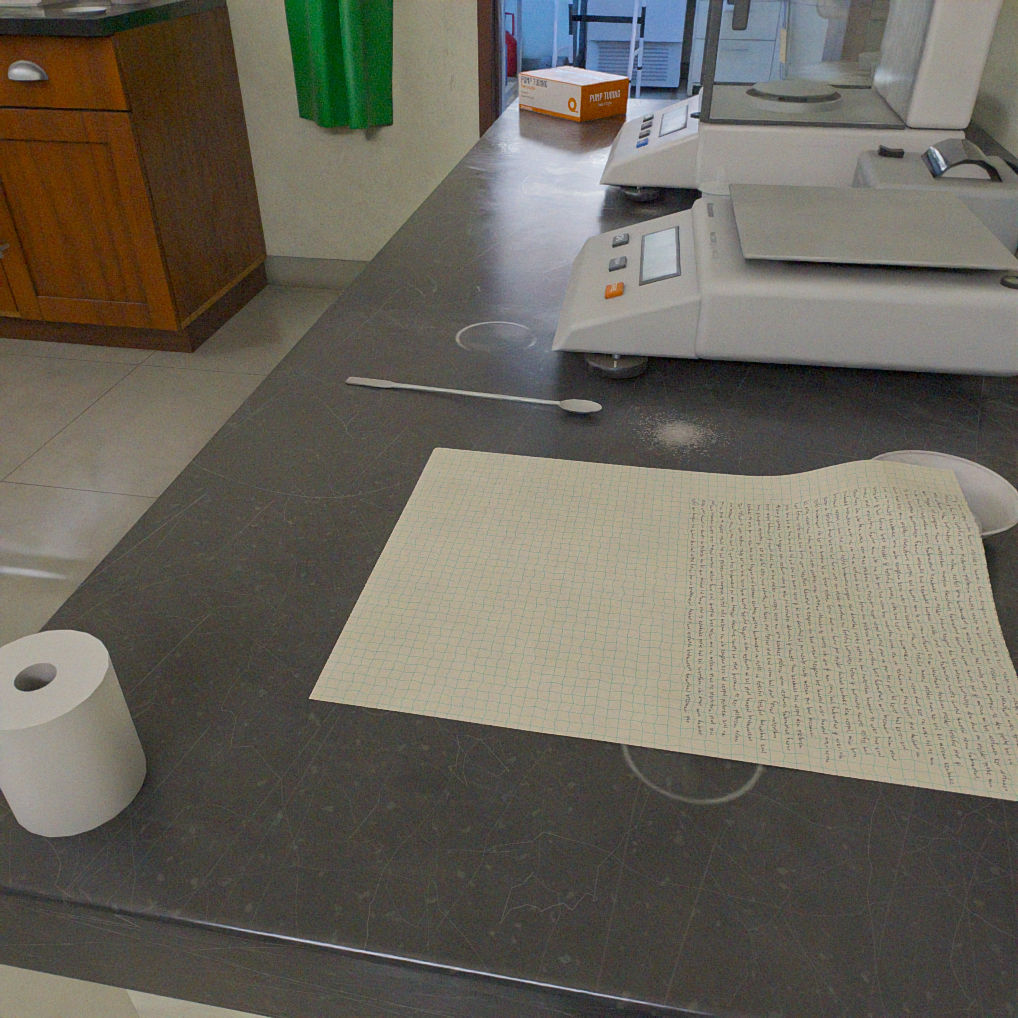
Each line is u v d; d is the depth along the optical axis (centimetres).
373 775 34.3
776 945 28.7
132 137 214.4
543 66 593.4
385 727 36.3
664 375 62.4
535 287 76.3
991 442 54.7
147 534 47.2
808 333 57.7
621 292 61.7
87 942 31.6
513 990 28.1
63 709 29.5
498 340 67.4
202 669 39.0
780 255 56.7
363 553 45.8
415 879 30.7
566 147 117.8
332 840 32.0
